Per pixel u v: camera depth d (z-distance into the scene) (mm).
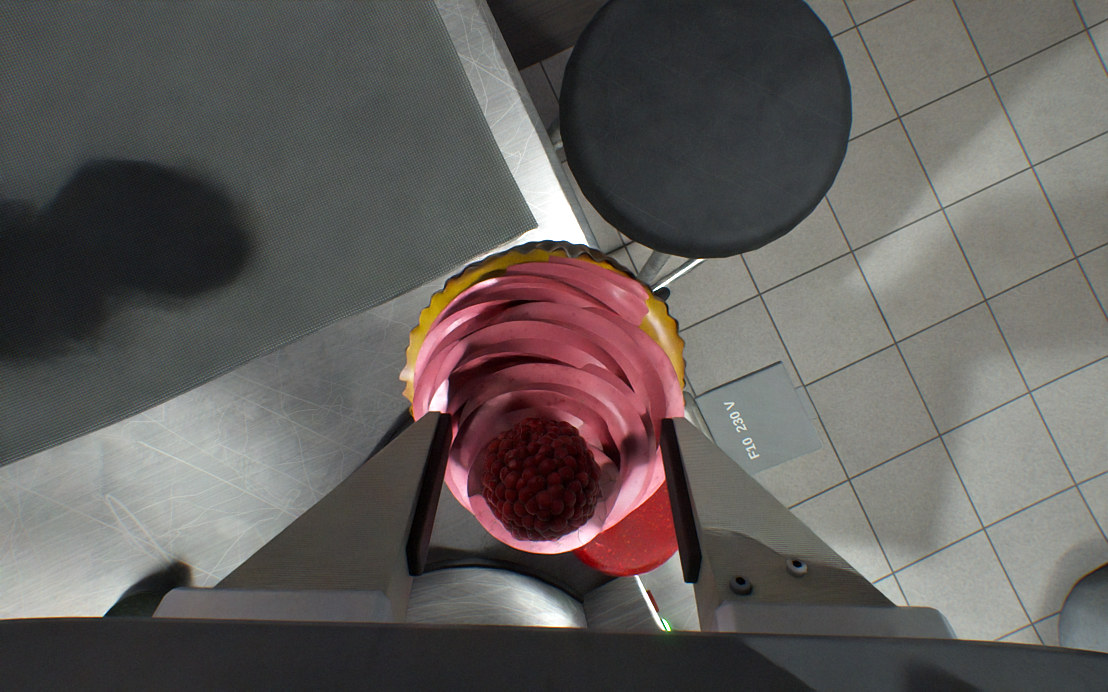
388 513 104
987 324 1350
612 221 726
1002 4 1370
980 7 1369
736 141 711
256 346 372
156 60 380
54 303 369
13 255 373
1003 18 1370
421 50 376
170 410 387
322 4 378
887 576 1328
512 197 378
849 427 1334
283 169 376
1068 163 1366
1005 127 1363
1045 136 1366
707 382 1326
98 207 376
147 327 367
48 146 376
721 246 716
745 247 724
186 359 369
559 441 109
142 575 384
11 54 377
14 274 372
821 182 717
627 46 712
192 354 369
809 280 1340
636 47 712
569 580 393
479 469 122
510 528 110
